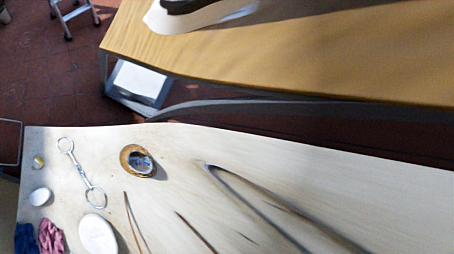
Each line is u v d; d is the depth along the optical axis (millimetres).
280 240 192
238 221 204
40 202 342
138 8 462
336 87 226
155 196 234
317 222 189
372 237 190
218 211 210
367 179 199
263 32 272
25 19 2439
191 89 672
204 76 270
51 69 1541
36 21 2192
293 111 264
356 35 245
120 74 841
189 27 314
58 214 315
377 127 522
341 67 233
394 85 220
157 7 338
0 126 1588
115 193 268
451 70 219
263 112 285
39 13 2258
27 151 496
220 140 229
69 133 438
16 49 2146
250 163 215
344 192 198
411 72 222
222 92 623
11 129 1473
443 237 187
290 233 196
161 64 333
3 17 2611
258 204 204
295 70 241
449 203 191
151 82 676
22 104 1553
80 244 262
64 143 430
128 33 455
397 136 512
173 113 456
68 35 1492
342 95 224
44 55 1714
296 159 210
